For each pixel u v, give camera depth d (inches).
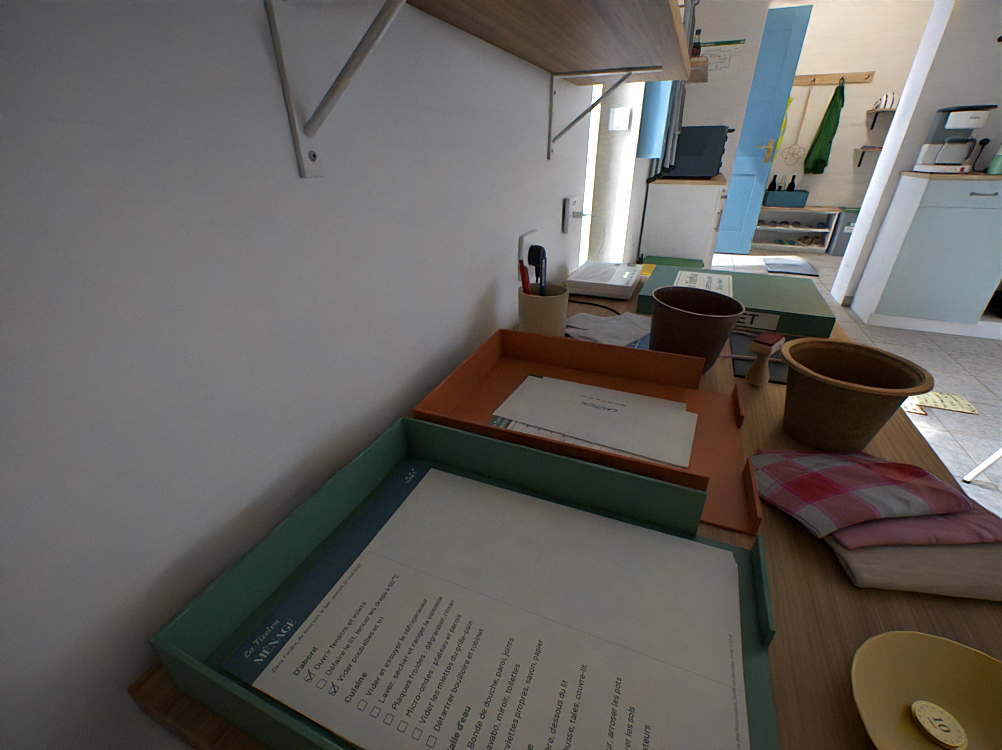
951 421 71.84
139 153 9.08
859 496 13.73
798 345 19.34
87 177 8.38
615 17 17.32
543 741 9.05
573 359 24.30
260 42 11.02
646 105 70.84
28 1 7.28
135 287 9.44
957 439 67.43
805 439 18.33
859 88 167.77
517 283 31.53
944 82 98.53
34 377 8.18
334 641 10.90
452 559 13.08
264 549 11.68
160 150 9.42
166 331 10.18
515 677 10.15
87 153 8.32
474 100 21.31
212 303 11.07
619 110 71.40
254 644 10.83
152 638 9.33
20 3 7.20
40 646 9.01
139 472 10.18
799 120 178.64
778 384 23.18
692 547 13.39
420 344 20.70
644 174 90.29
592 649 10.71
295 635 11.03
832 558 13.36
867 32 160.63
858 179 179.34
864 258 118.01
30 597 8.72
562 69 28.62
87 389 8.98
